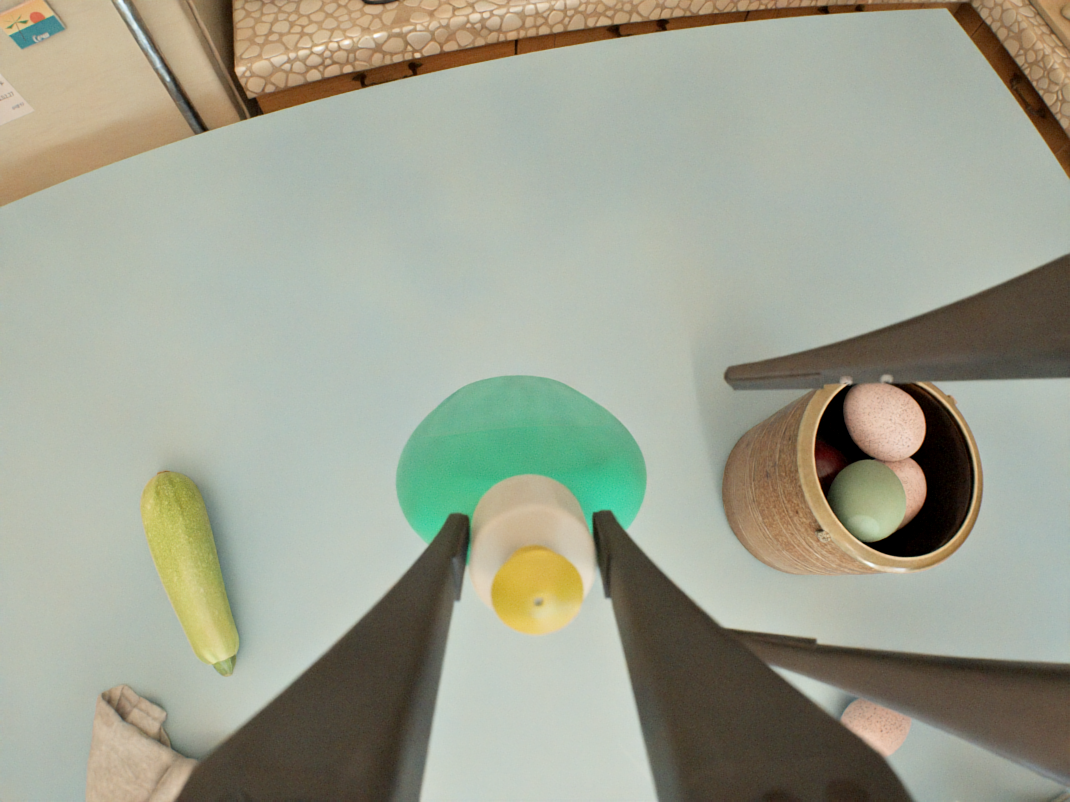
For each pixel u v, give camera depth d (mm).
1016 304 106
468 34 817
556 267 642
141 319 601
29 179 750
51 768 456
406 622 83
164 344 594
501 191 668
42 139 699
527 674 517
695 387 608
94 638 500
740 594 547
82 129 715
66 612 504
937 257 676
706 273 649
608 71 734
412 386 593
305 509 551
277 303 614
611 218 664
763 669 70
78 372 579
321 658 74
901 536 472
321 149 677
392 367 598
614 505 144
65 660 490
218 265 624
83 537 528
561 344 615
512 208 662
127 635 503
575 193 672
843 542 391
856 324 641
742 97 734
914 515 443
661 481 577
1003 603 552
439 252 640
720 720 61
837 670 109
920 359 116
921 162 722
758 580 552
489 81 719
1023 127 763
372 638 79
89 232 631
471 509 137
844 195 695
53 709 474
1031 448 607
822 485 448
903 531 475
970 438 417
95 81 656
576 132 700
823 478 448
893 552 454
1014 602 553
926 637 540
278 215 647
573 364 609
